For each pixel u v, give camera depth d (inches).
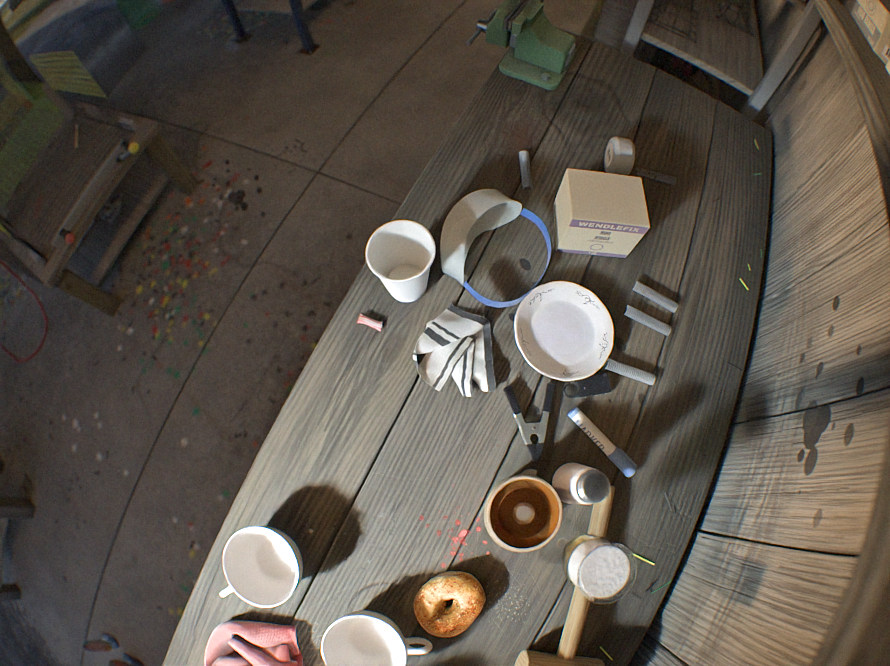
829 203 19.67
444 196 27.29
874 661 2.40
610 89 30.13
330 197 67.48
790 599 11.96
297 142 71.06
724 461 22.97
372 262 21.97
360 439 23.27
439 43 77.96
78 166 51.21
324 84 75.17
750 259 25.91
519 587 20.94
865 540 3.93
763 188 27.65
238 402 58.69
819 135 21.81
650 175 27.32
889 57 6.03
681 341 24.40
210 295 63.31
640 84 30.41
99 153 51.54
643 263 25.85
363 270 25.96
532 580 21.02
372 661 19.33
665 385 23.70
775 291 24.42
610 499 21.15
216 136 72.56
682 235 26.41
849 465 12.37
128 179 65.25
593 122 29.05
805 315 19.93
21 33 121.06
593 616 20.28
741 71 32.86
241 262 64.70
